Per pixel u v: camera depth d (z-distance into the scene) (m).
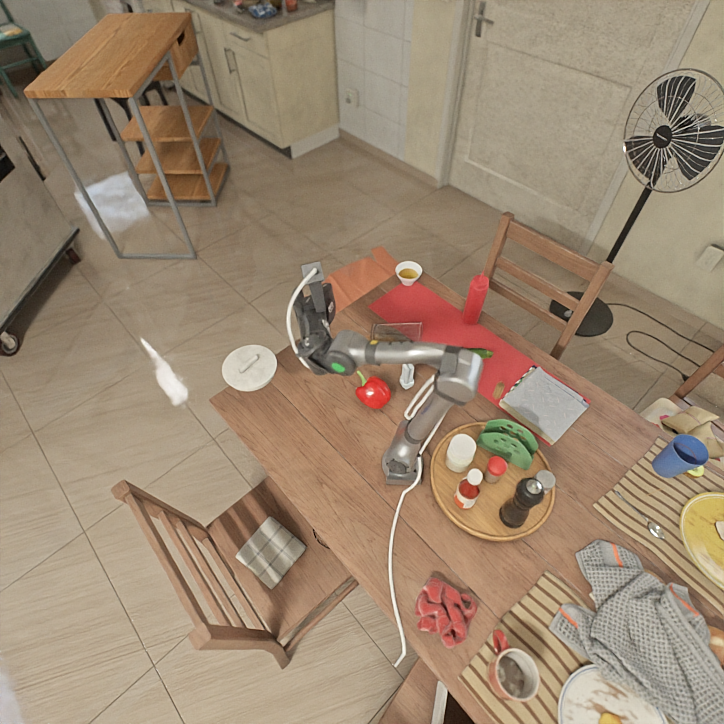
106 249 2.905
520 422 1.235
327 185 3.279
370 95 3.216
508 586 0.993
